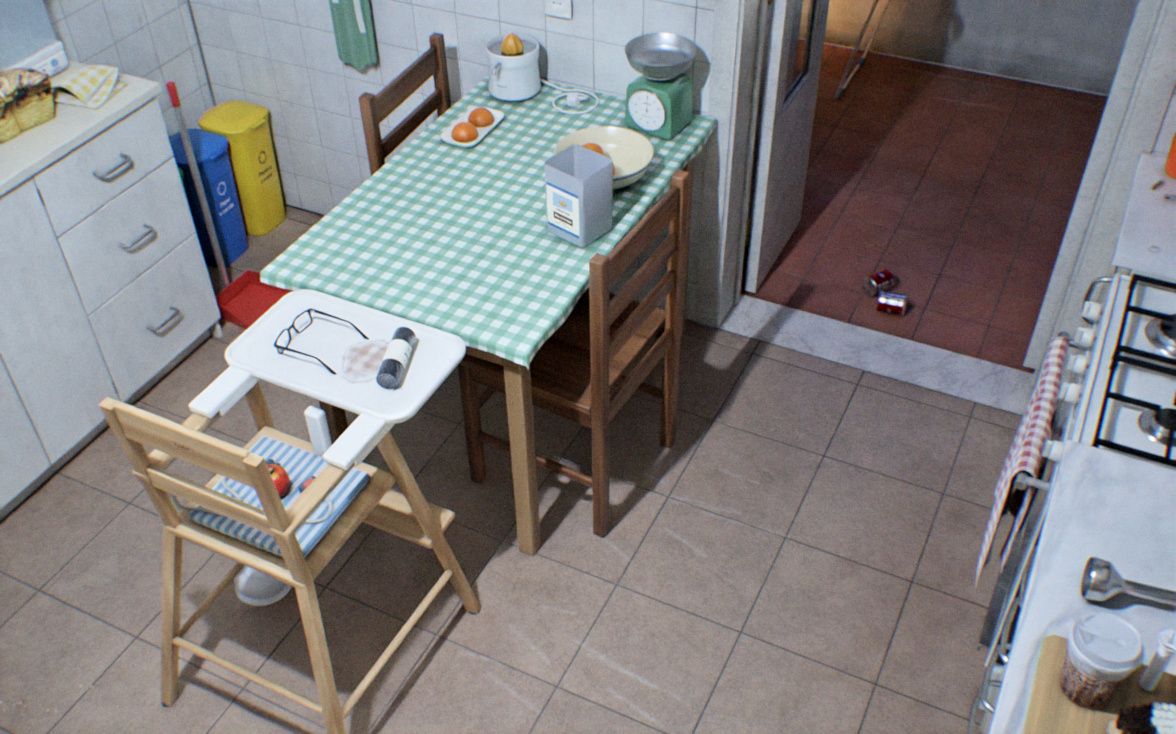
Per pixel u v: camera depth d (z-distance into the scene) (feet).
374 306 8.466
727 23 9.792
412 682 8.885
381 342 8.157
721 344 11.795
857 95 15.604
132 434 6.963
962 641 9.008
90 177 9.840
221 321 12.330
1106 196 9.181
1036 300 12.165
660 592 9.455
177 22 12.616
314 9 11.877
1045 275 12.484
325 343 8.169
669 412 10.385
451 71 11.538
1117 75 9.264
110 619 9.425
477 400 9.820
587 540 9.894
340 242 9.094
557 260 8.822
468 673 8.930
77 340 10.245
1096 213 9.326
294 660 9.070
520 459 9.013
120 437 7.073
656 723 8.553
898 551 9.698
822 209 13.571
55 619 9.443
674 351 9.891
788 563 9.639
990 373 11.330
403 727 8.595
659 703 8.679
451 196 9.544
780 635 9.103
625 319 9.752
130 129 10.090
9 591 9.676
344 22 11.597
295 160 13.438
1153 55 8.375
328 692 7.733
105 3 11.665
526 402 8.633
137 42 12.189
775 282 12.540
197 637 9.264
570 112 10.505
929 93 15.584
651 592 9.458
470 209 9.389
